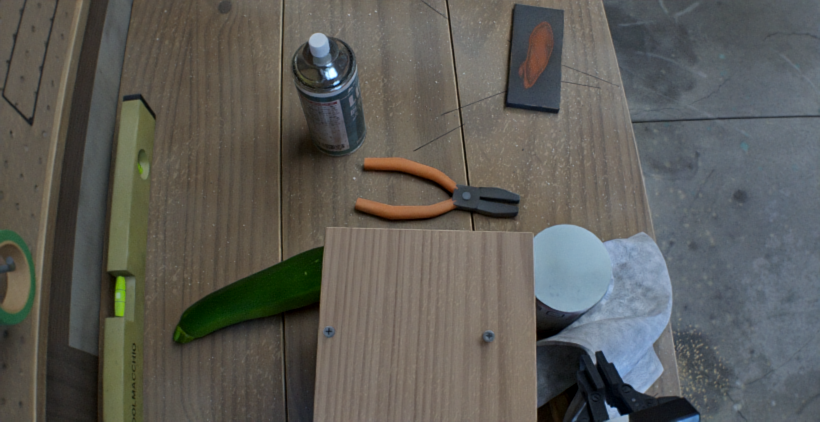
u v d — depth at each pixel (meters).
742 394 1.460
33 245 0.491
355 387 0.473
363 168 0.728
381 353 0.481
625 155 0.736
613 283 0.612
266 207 0.712
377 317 0.490
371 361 0.479
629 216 0.712
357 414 0.467
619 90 0.764
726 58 1.766
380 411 0.468
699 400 1.457
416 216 0.699
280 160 0.734
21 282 0.410
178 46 0.782
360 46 0.781
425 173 0.713
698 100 1.718
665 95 1.721
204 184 0.721
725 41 1.785
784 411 1.444
